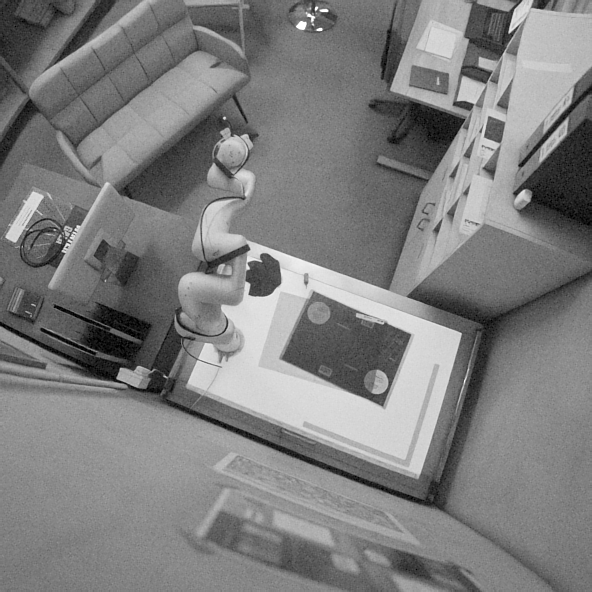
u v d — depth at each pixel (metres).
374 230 2.768
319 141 2.954
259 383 1.631
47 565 0.274
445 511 1.512
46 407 0.743
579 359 1.061
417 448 1.560
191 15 3.313
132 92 2.520
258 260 1.768
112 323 1.735
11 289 1.786
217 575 0.366
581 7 1.992
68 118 2.316
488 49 2.275
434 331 1.679
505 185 1.175
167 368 1.931
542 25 1.350
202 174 2.893
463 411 1.746
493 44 2.232
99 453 0.613
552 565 0.886
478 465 1.417
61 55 3.233
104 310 1.750
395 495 1.531
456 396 1.609
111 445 0.691
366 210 2.807
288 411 1.601
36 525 0.316
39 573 0.265
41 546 0.292
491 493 1.243
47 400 0.805
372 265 2.702
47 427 0.618
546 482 0.993
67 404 0.858
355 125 2.988
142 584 0.297
